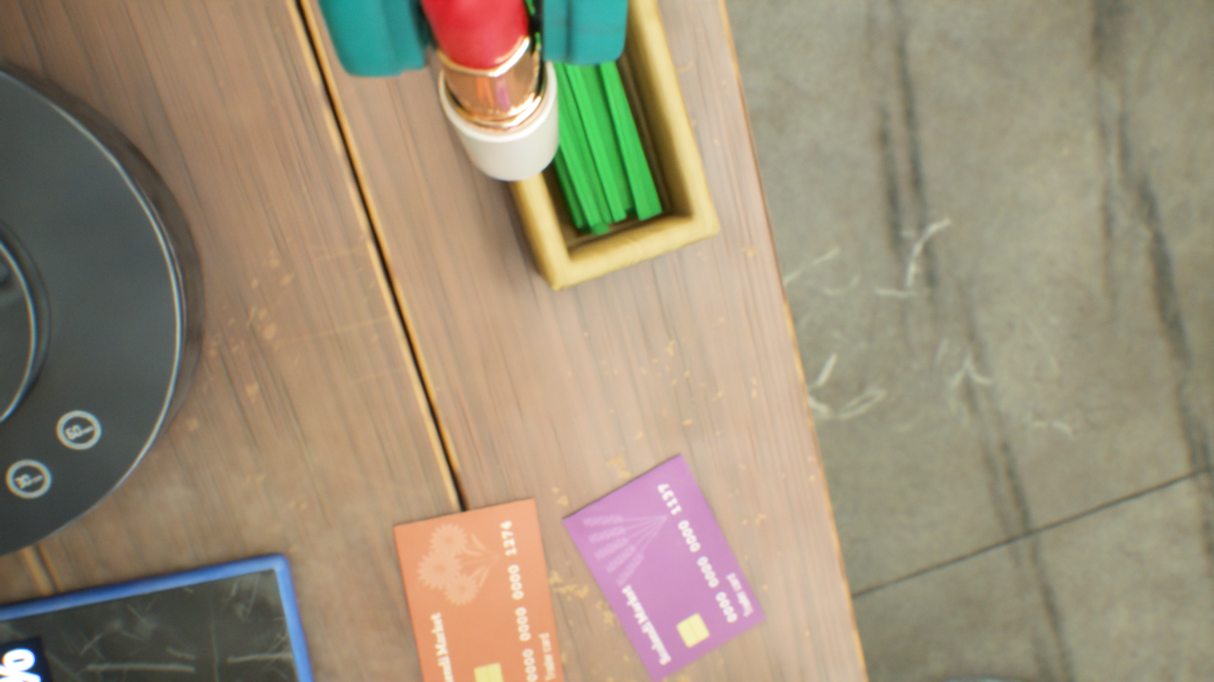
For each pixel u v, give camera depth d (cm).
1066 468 152.2
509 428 35.3
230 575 33.3
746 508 38.1
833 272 136.5
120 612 32.7
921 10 130.9
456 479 35.4
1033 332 145.6
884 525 147.4
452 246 33.4
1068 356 147.8
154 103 30.5
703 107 34.2
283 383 33.2
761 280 36.1
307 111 31.5
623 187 32.3
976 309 142.7
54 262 27.7
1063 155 140.2
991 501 150.6
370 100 31.8
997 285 142.5
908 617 152.0
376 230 32.8
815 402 140.4
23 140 26.9
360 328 33.4
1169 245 147.4
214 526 33.8
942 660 155.2
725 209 35.2
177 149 30.9
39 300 27.2
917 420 144.6
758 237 35.7
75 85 29.9
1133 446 154.1
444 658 36.6
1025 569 154.8
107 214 27.7
